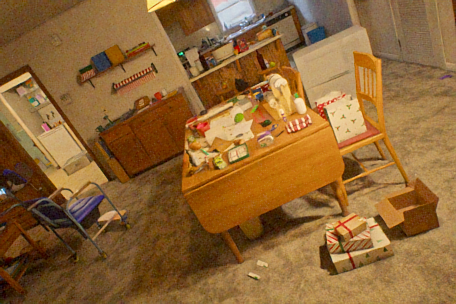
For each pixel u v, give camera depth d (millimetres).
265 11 7538
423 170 2223
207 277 2274
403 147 2539
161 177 4312
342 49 3322
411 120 2811
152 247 2931
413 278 1607
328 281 1809
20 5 3066
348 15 4577
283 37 7214
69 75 4488
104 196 3261
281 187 1938
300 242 2161
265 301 1883
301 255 2060
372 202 2179
